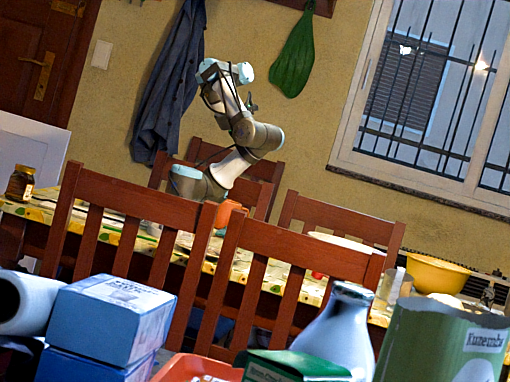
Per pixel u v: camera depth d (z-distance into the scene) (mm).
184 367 1890
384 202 6266
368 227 4900
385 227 4885
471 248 6224
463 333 1245
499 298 6031
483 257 6219
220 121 4341
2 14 6464
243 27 6315
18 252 4051
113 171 6421
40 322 1528
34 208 4033
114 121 6411
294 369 1409
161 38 6366
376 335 3950
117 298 1569
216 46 6335
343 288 1433
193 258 3806
